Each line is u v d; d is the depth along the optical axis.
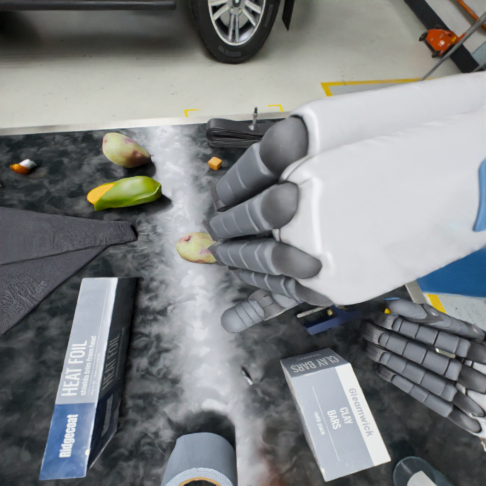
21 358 0.253
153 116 1.412
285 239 0.058
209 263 0.305
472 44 1.697
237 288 0.296
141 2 1.166
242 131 0.332
